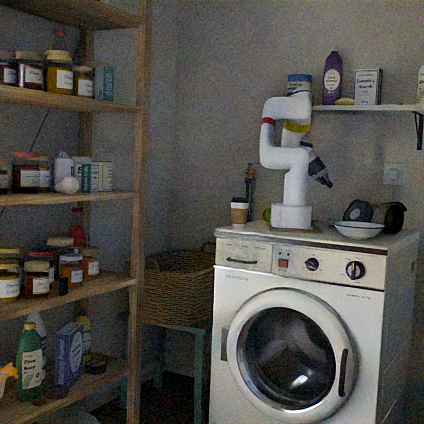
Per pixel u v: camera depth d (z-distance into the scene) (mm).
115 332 2578
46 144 2125
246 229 2041
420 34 2273
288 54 2543
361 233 1869
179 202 2867
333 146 2470
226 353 2028
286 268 1922
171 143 2844
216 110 2734
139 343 2189
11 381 1995
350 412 1853
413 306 2350
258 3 2597
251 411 2028
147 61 2087
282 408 1924
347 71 2421
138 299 2160
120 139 2497
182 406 2545
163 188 2816
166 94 2772
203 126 2774
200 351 2314
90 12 1924
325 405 1843
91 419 2176
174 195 2879
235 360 1995
